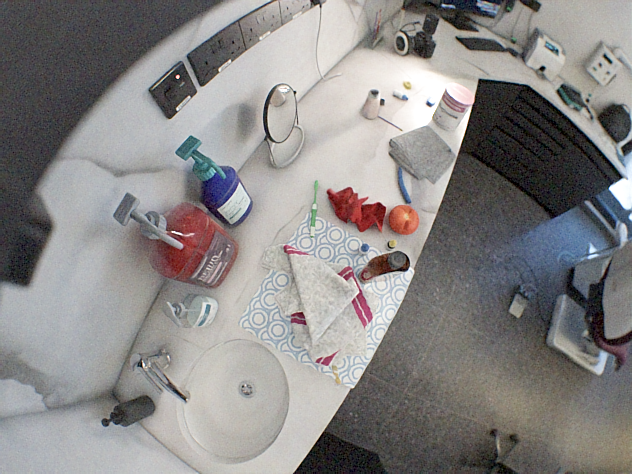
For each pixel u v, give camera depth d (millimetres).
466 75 916
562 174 1317
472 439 1245
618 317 663
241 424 650
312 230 665
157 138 393
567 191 1387
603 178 1027
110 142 297
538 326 1474
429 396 1366
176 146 452
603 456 887
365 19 845
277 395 680
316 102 819
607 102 852
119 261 433
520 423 1244
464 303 1545
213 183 487
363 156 750
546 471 1030
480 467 1157
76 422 307
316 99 824
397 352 1459
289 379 566
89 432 317
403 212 632
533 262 1628
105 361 465
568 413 1203
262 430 622
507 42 1083
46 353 264
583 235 1708
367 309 590
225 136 585
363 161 744
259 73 551
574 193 1342
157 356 520
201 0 58
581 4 466
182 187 536
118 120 290
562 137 1100
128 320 525
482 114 1301
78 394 367
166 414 517
